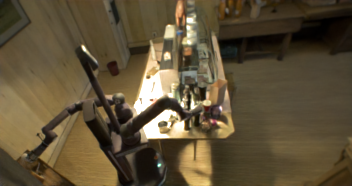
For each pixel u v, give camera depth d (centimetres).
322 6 252.4
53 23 276.7
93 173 254.6
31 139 240.1
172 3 335.6
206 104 183.0
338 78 260.0
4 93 202.8
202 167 224.7
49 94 272.0
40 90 254.8
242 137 237.2
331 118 224.1
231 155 225.5
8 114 207.9
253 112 257.3
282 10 270.7
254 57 331.9
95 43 363.2
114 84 375.4
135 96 336.6
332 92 247.5
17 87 219.0
